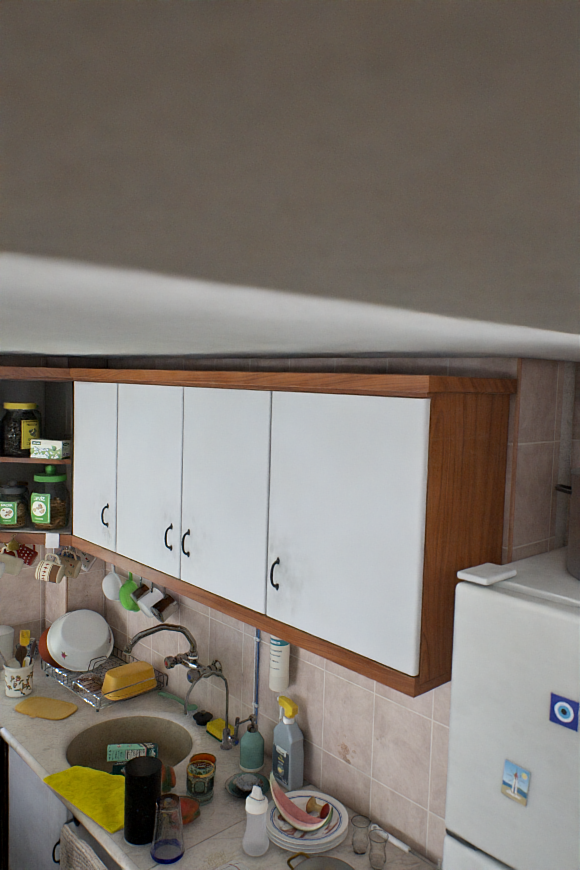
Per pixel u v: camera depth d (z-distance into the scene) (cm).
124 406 232.2
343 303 58.6
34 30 13.2
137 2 12.1
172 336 116.2
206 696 258.5
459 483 151.3
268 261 38.6
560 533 181.2
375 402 151.0
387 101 16.1
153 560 220.9
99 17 12.7
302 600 169.9
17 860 245.3
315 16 12.4
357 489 155.6
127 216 28.6
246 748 221.7
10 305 69.2
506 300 53.3
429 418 142.7
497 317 67.0
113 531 240.0
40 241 34.6
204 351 182.5
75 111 17.2
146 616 289.2
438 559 147.9
